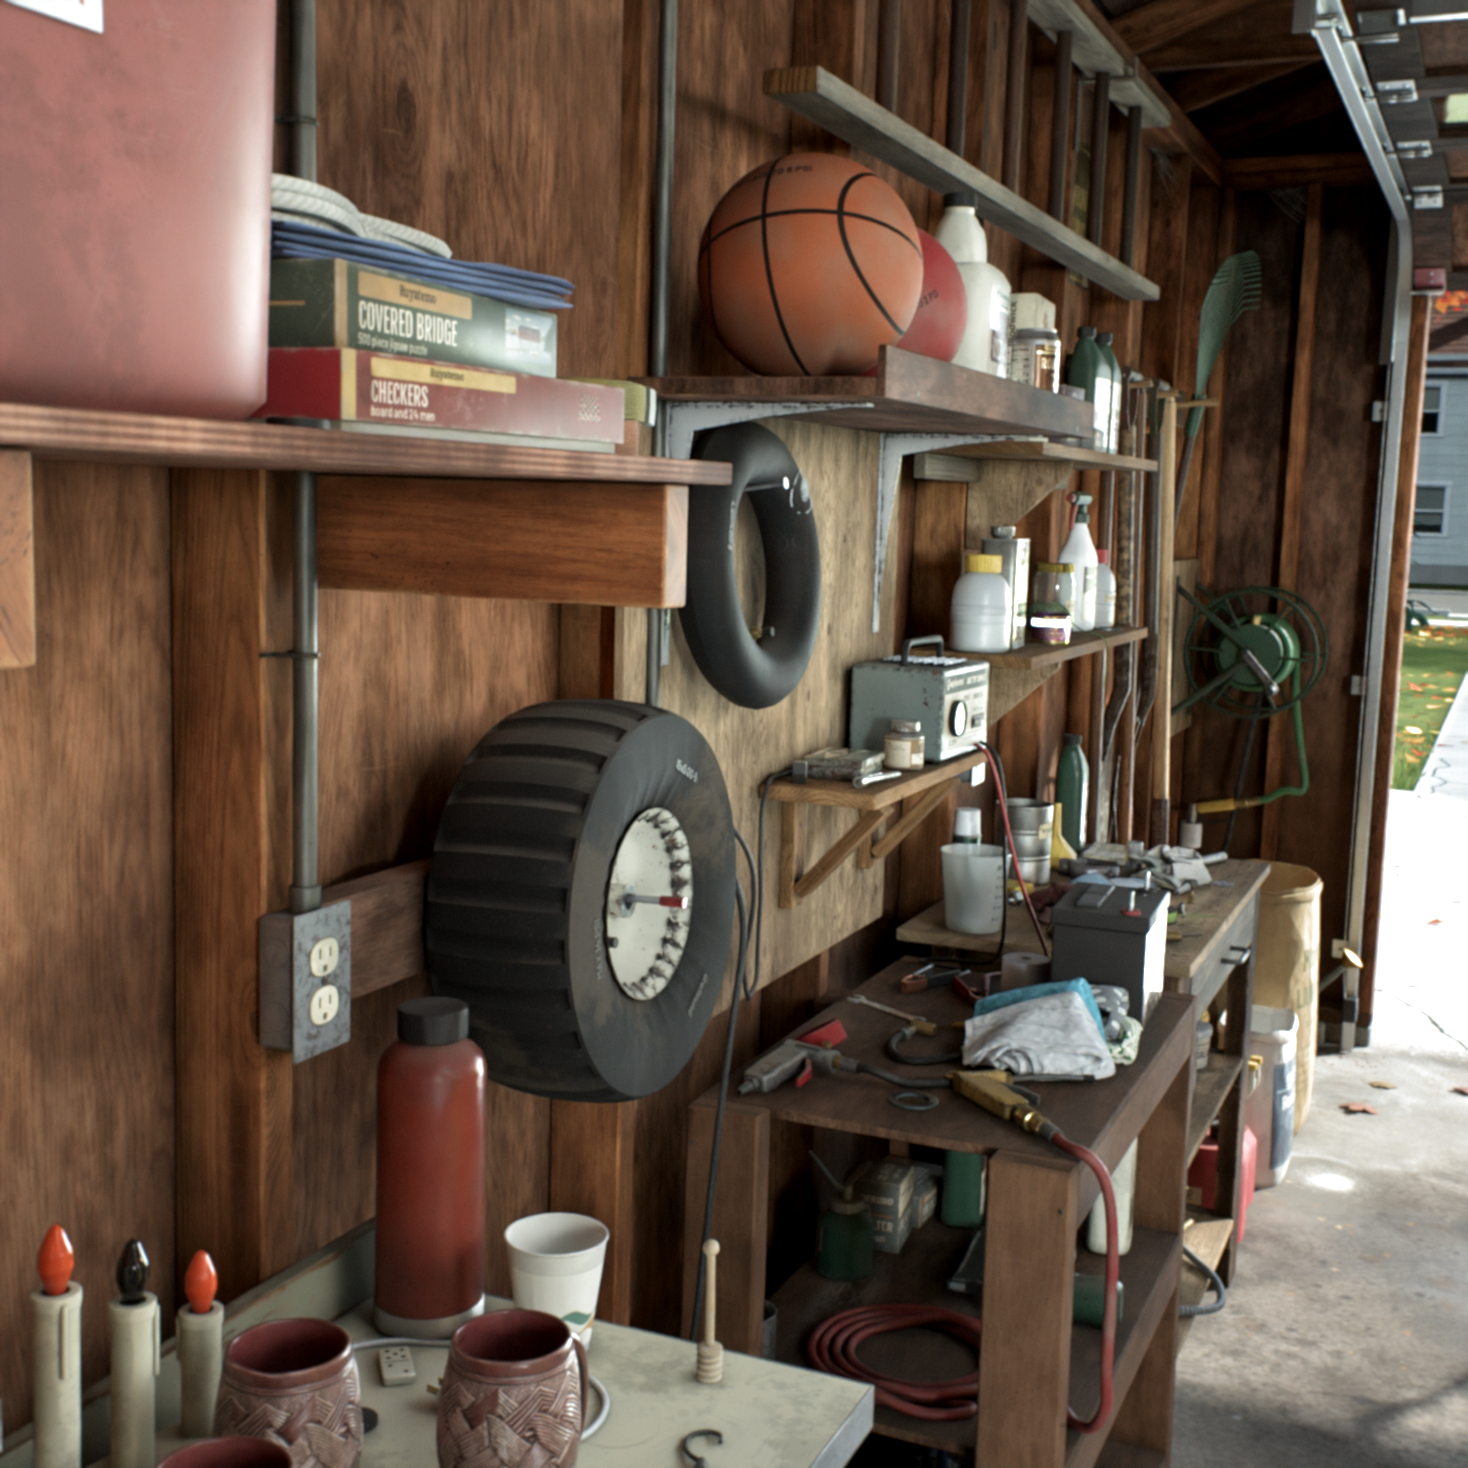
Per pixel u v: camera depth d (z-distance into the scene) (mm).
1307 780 4930
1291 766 5184
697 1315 1936
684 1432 1317
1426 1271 3593
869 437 2506
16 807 1258
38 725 1271
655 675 1917
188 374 811
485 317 1106
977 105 2923
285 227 953
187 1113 1429
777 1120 2579
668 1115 2309
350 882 1532
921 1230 2548
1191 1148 2915
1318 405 5054
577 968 1531
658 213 1857
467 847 1557
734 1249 2020
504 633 1841
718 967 1806
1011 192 2780
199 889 1401
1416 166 4019
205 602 1369
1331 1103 4600
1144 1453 2609
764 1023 2571
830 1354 2170
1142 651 4088
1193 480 5087
